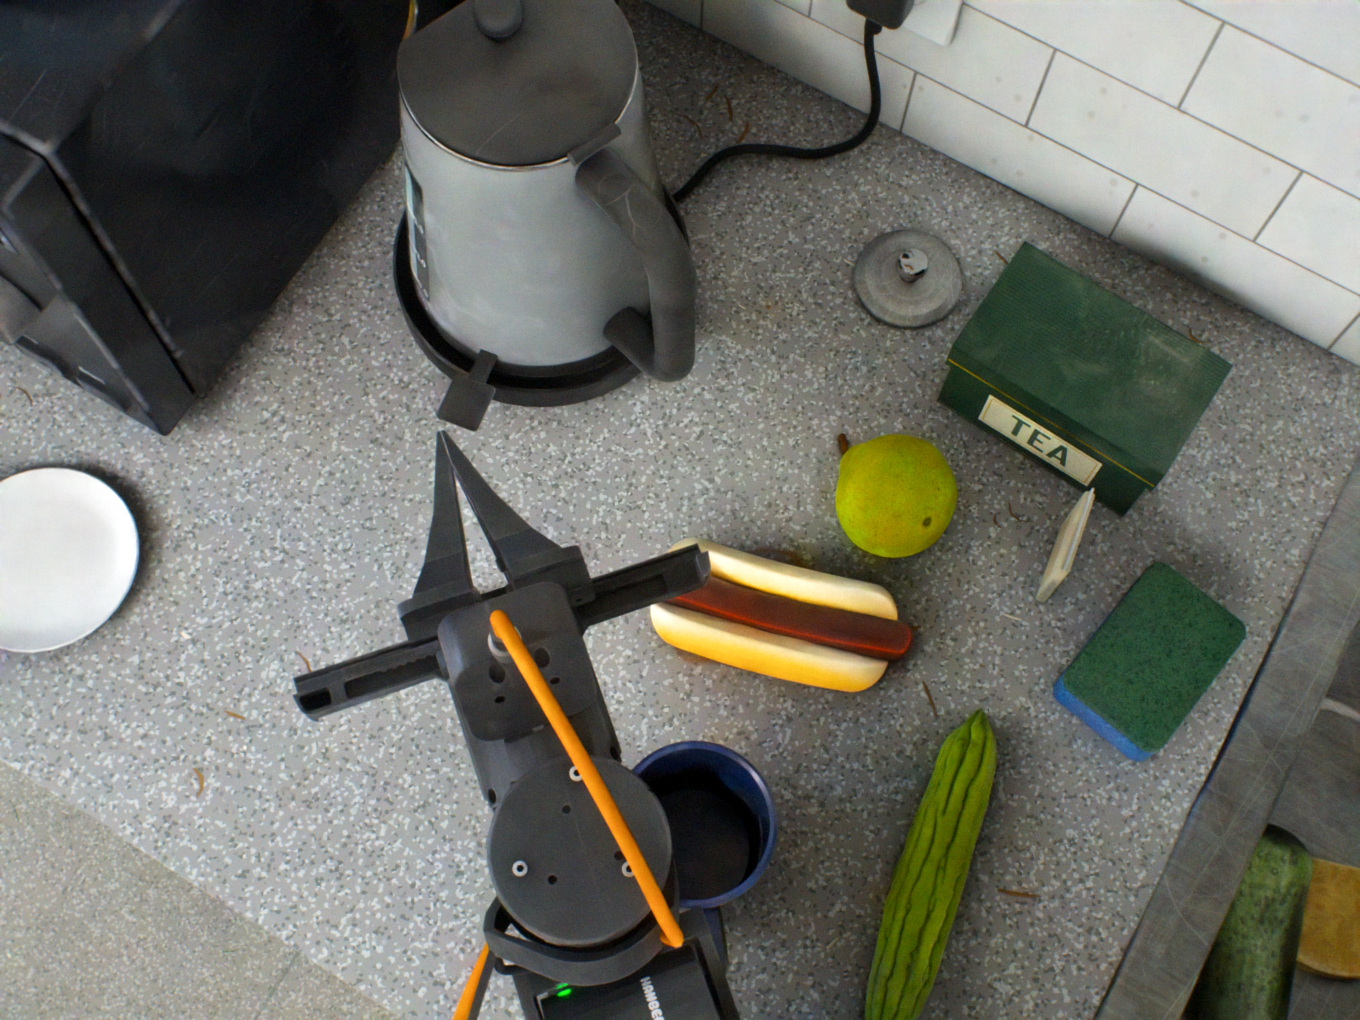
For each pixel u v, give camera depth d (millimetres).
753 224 998
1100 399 877
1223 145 874
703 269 986
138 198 770
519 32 775
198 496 925
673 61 1038
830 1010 836
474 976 573
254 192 866
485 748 604
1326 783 1058
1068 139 940
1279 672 902
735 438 947
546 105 762
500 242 816
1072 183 973
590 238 828
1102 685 868
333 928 843
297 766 872
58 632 889
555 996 590
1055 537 931
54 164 701
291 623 900
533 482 934
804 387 960
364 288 975
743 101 1029
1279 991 958
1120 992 839
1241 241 934
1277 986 956
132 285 805
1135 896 861
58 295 760
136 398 870
